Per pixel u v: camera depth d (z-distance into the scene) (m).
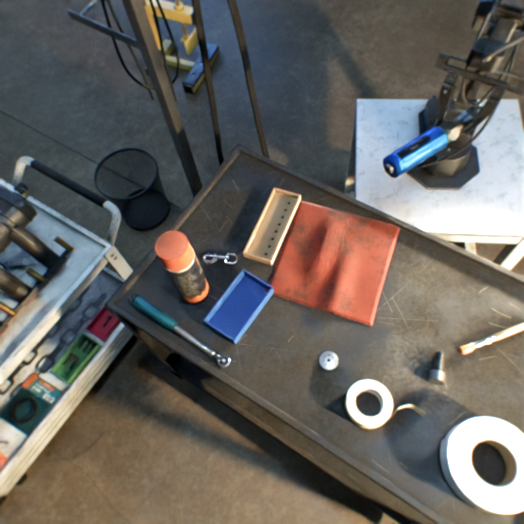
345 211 1.185
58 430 1.774
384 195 1.354
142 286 1.128
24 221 1.257
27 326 1.296
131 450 1.726
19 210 1.236
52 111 2.499
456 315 1.049
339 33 2.627
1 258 1.396
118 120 2.445
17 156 2.377
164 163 2.303
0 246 1.225
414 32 2.591
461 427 0.897
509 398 0.966
